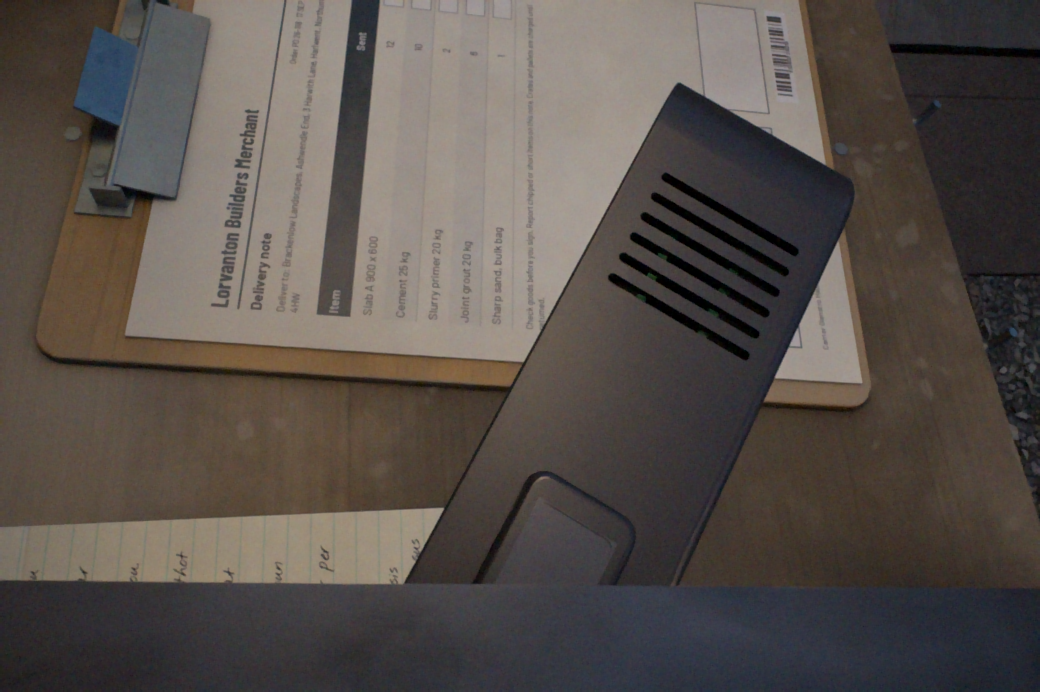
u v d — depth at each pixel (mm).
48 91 377
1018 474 364
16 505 306
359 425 334
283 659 61
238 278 347
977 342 388
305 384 338
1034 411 1328
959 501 355
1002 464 364
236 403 331
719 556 332
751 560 333
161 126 365
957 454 364
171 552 306
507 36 417
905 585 337
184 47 384
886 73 448
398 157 381
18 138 365
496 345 350
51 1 396
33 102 373
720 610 70
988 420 372
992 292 1412
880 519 347
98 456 316
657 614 69
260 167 369
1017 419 1319
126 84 365
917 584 338
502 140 392
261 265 351
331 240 359
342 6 411
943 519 351
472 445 337
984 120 1561
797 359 366
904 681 61
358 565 313
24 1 394
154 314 336
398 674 60
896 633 67
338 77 394
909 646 65
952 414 371
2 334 330
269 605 69
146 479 315
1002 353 1364
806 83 431
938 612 71
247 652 62
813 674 61
